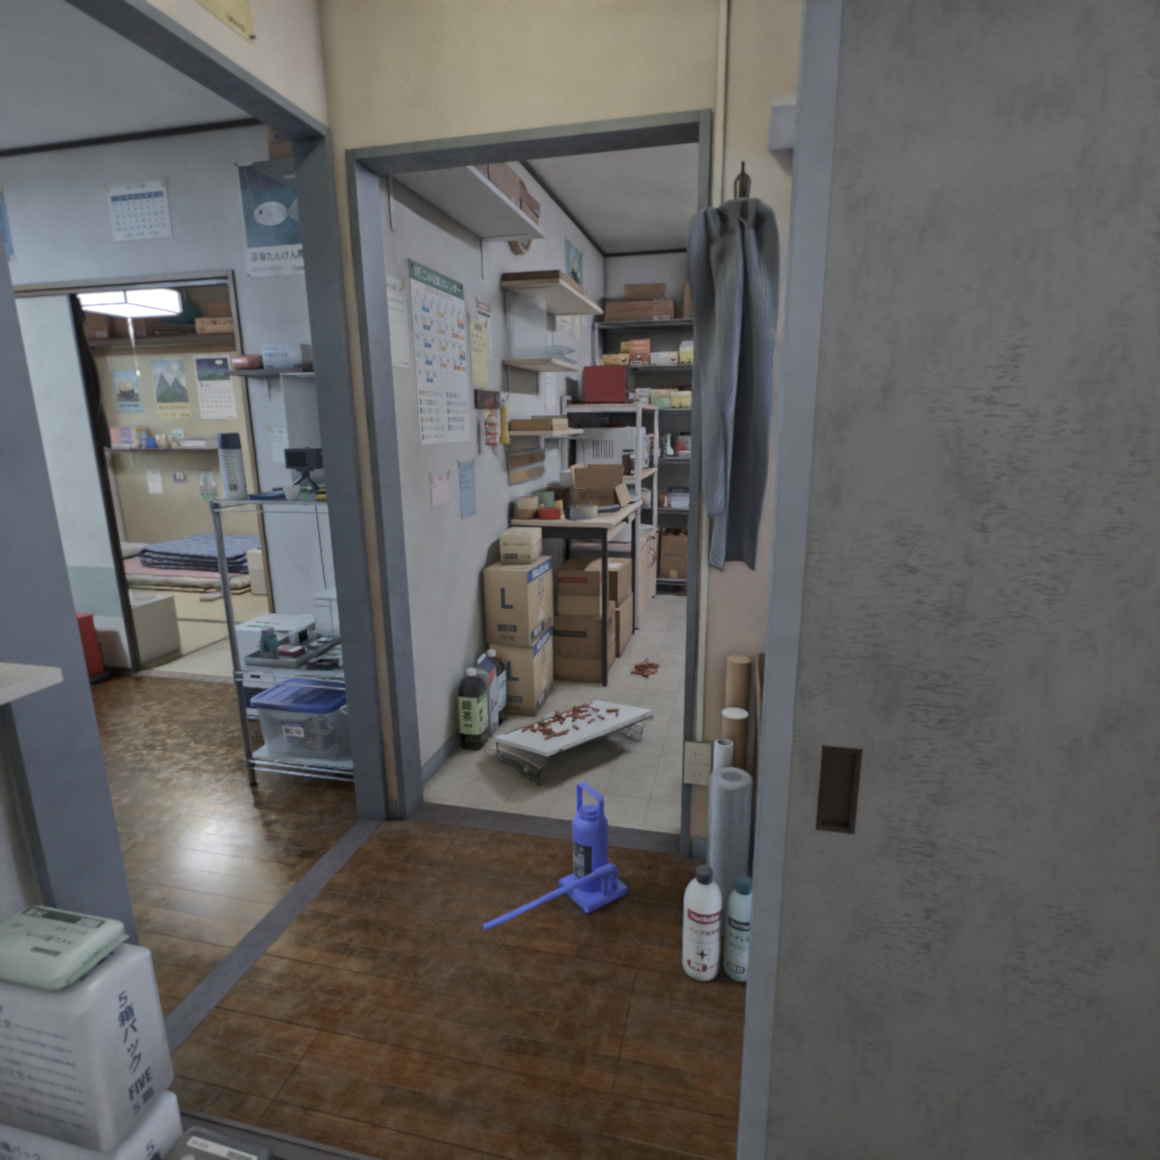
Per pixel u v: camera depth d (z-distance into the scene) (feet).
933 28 1.817
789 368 2.085
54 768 3.316
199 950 5.266
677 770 7.897
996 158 1.850
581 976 4.982
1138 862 2.190
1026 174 1.843
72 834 3.422
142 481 20.059
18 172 9.472
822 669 2.282
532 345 10.812
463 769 7.971
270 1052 4.405
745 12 4.721
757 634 5.712
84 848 3.490
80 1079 2.877
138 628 11.528
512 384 9.978
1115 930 2.257
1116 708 2.099
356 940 5.352
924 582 2.144
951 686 2.198
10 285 3.021
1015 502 2.033
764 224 4.623
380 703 6.748
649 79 4.951
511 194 7.507
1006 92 1.812
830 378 2.071
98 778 3.549
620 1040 4.464
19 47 6.873
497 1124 3.939
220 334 17.175
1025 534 2.046
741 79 4.818
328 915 5.627
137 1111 3.088
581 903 5.671
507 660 9.254
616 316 14.658
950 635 2.163
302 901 5.795
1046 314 1.906
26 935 2.994
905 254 1.951
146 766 8.118
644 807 7.149
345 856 6.391
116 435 19.393
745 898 4.813
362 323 5.852
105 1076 2.918
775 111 4.256
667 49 4.881
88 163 9.195
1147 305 1.848
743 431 5.219
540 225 10.938
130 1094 3.047
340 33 5.372
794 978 2.578
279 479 9.640
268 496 6.882
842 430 2.097
